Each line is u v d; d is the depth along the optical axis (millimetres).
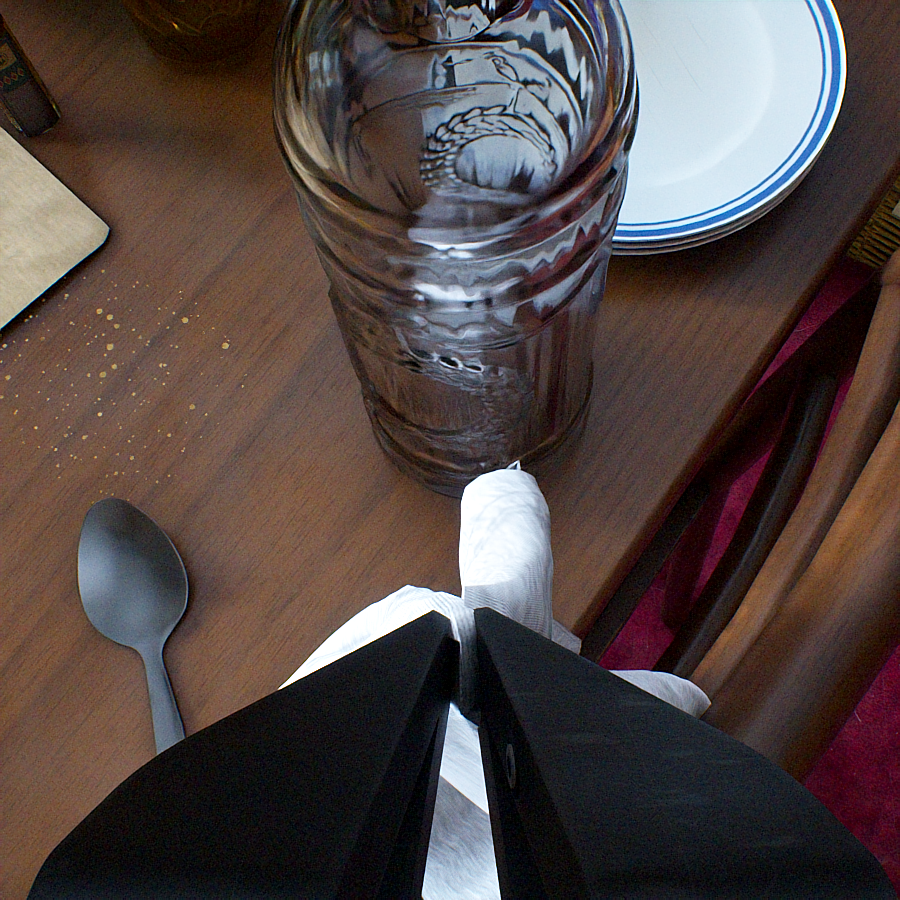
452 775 268
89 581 443
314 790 83
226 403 475
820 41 488
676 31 507
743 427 674
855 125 505
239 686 435
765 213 472
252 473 464
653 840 75
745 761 88
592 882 70
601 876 70
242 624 443
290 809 80
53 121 522
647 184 475
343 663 115
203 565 452
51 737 432
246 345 483
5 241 503
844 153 500
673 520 788
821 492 441
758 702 314
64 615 448
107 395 479
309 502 458
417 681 110
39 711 435
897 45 518
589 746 92
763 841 74
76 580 452
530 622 145
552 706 102
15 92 494
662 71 500
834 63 483
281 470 464
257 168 513
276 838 75
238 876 70
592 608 439
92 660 441
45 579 453
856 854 72
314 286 491
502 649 121
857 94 510
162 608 445
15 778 427
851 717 1150
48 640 445
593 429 463
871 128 504
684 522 787
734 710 315
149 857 72
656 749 91
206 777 84
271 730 95
